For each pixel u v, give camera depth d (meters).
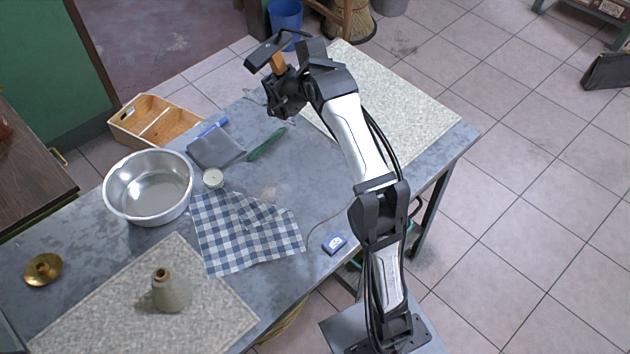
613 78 2.630
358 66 1.549
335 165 1.318
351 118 0.828
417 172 1.310
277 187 1.271
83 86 2.207
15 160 1.330
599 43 2.932
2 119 1.348
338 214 1.226
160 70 2.716
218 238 1.177
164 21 2.973
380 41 2.907
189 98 2.593
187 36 2.895
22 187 1.279
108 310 1.064
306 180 1.287
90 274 1.118
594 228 2.171
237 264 1.137
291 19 2.632
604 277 2.033
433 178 1.313
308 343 1.844
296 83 0.947
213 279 1.111
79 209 1.219
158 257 1.141
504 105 2.612
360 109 0.840
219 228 1.193
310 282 1.117
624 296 1.986
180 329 1.043
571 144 2.459
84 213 1.213
